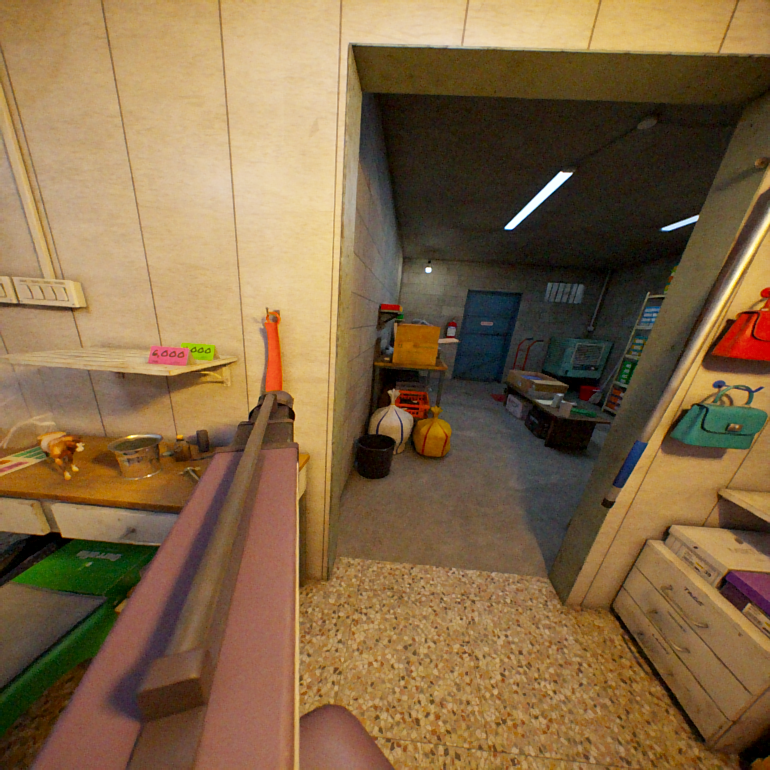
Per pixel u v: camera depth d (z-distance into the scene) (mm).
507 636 975
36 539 1052
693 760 717
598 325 4690
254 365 846
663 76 613
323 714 211
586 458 2377
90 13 601
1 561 925
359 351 1658
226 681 130
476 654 915
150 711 112
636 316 3915
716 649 731
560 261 4193
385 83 680
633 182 1877
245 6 582
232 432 929
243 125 650
